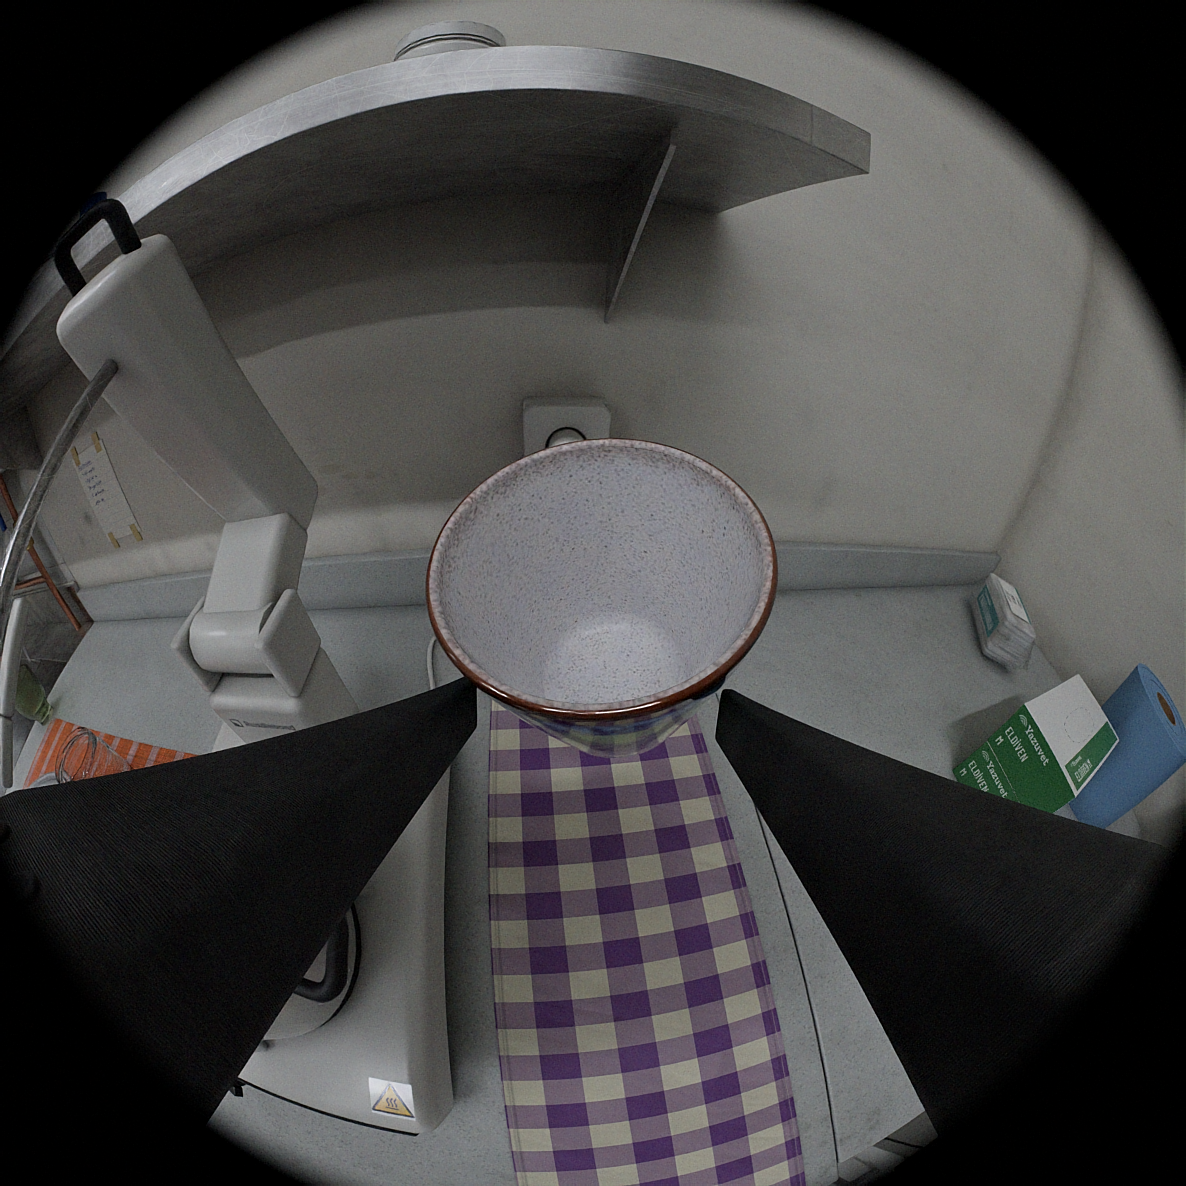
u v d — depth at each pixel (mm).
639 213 180
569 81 71
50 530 289
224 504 198
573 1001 207
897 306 305
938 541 570
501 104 84
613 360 360
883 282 287
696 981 217
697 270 298
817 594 579
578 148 141
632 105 87
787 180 139
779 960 224
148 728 314
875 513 517
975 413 395
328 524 439
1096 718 216
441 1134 103
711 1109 128
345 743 54
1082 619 387
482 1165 84
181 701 356
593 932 251
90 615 415
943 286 273
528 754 372
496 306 310
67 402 192
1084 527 368
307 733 54
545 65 63
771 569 90
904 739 380
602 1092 147
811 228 256
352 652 452
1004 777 259
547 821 322
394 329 307
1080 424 325
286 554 228
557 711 77
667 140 113
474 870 285
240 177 74
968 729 380
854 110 134
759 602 86
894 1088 97
